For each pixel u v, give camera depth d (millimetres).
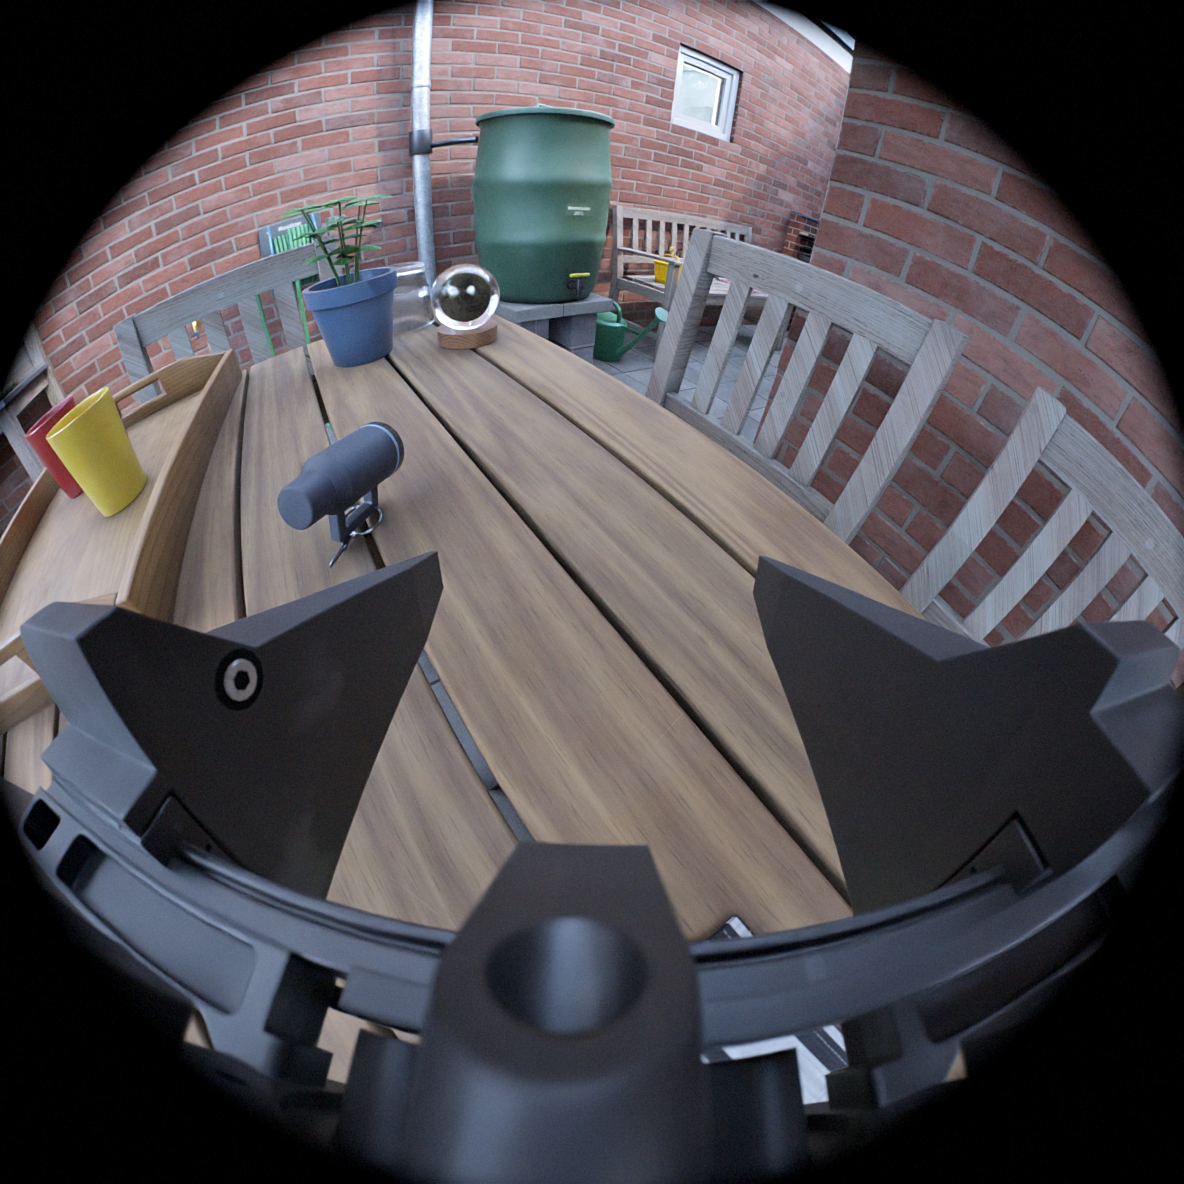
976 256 363
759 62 1184
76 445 165
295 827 51
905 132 303
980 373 472
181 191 651
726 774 165
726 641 207
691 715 193
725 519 265
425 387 360
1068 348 309
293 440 303
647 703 184
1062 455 280
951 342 338
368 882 127
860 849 55
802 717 76
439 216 1449
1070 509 291
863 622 58
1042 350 352
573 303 1581
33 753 107
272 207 979
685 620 213
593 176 1130
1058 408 260
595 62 1041
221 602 197
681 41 1003
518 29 768
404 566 85
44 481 228
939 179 323
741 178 1969
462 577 221
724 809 156
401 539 235
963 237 360
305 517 169
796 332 746
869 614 59
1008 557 556
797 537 261
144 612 155
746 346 2684
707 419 711
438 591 100
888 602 232
